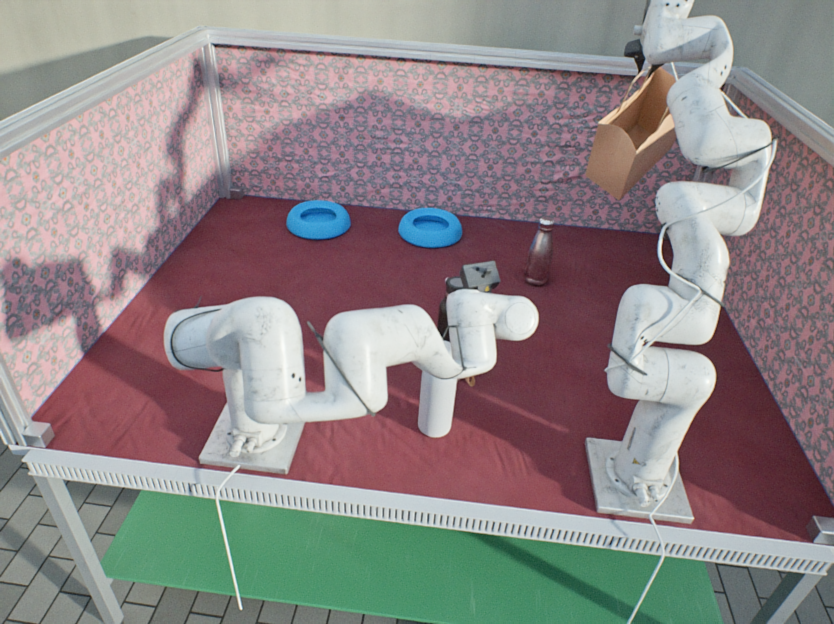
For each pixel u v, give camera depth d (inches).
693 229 38.13
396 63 74.13
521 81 73.70
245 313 31.11
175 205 72.66
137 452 47.98
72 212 53.15
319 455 48.64
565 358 60.20
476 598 61.81
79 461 47.12
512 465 48.74
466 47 71.62
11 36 82.37
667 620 60.83
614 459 48.32
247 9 76.61
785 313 56.38
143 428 50.07
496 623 59.80
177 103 70.44
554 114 75.53
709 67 41.05
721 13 70.30
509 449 50.11
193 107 74.70
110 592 63.13
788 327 55.65
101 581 61.10
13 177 45.61
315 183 84.68
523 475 47.96
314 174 83.91
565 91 73.79
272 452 47.76
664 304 38.99
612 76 72.18
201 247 74.49
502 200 83.00
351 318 31.72
